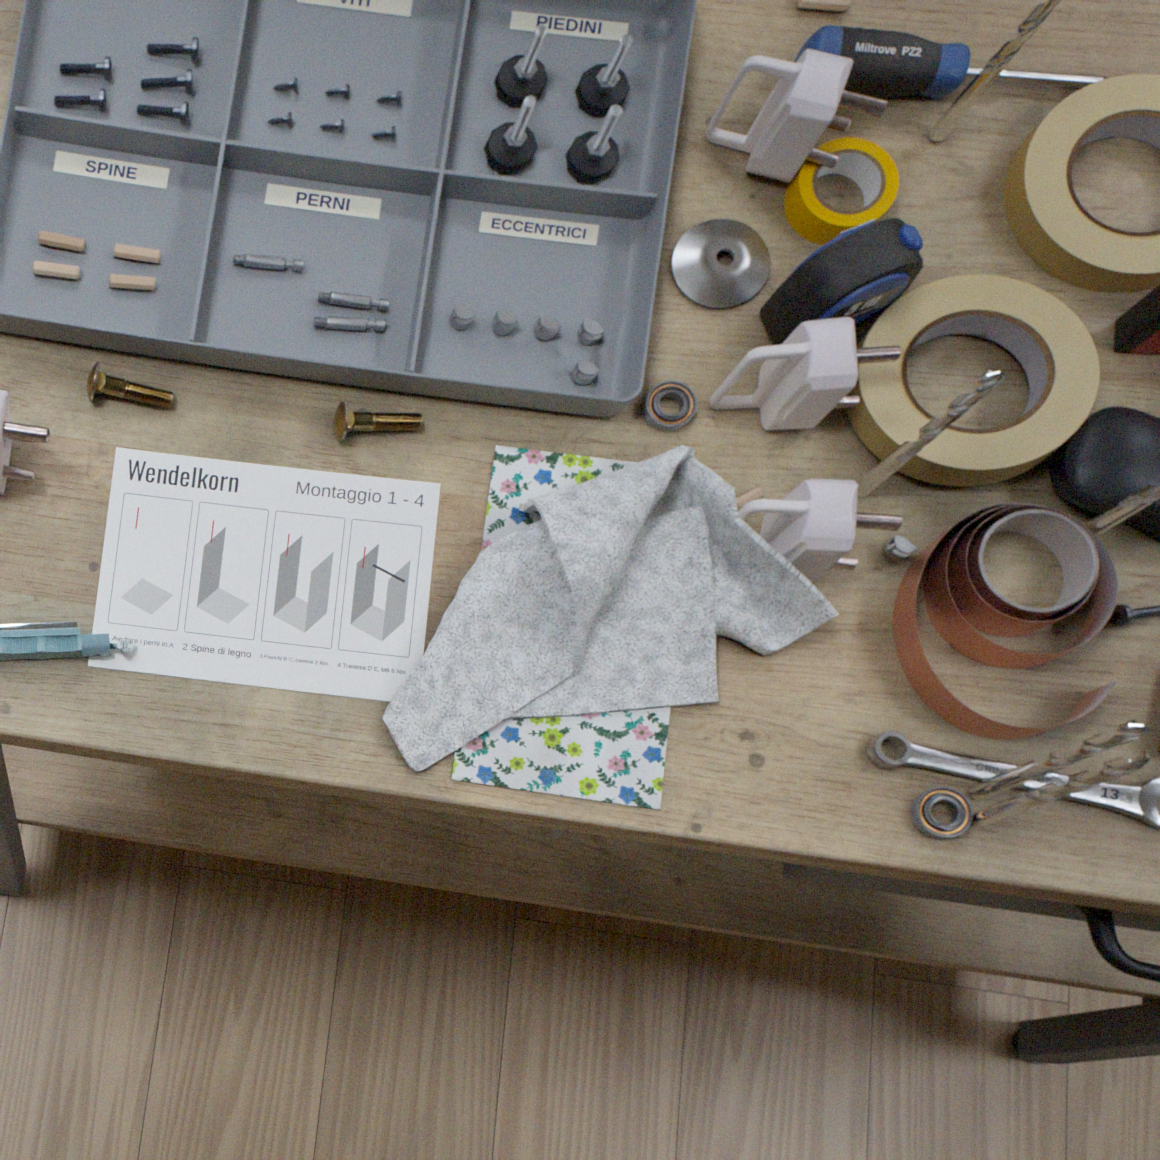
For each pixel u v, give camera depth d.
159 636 0.928
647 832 0.910
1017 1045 1.629
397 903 1.660
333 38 1.007
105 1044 1.625
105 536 0.941
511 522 0.944
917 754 0.912
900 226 0.916
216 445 0.955
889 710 0.924
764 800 0.912
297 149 0.992
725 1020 1.639
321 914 1.657
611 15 1.009
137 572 0.936
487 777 0.911
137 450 0.953
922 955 1.433
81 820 1.449
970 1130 1.620
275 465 0.952
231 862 1.667
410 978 1.643
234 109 0.997
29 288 0.971
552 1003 1.640
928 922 1.439
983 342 0.971
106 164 0.988
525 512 0.946
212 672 0.924
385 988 1.641
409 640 0.929
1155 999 1.443
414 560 0.940
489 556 0.919
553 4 1.008
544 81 0.992
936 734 0.921
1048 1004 1.647
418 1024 1.633
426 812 1.455
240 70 1.002
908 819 0.911
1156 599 0.939
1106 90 0.982
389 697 0.922
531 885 1.441
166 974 1.641
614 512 0.895
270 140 0.993
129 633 0.928
